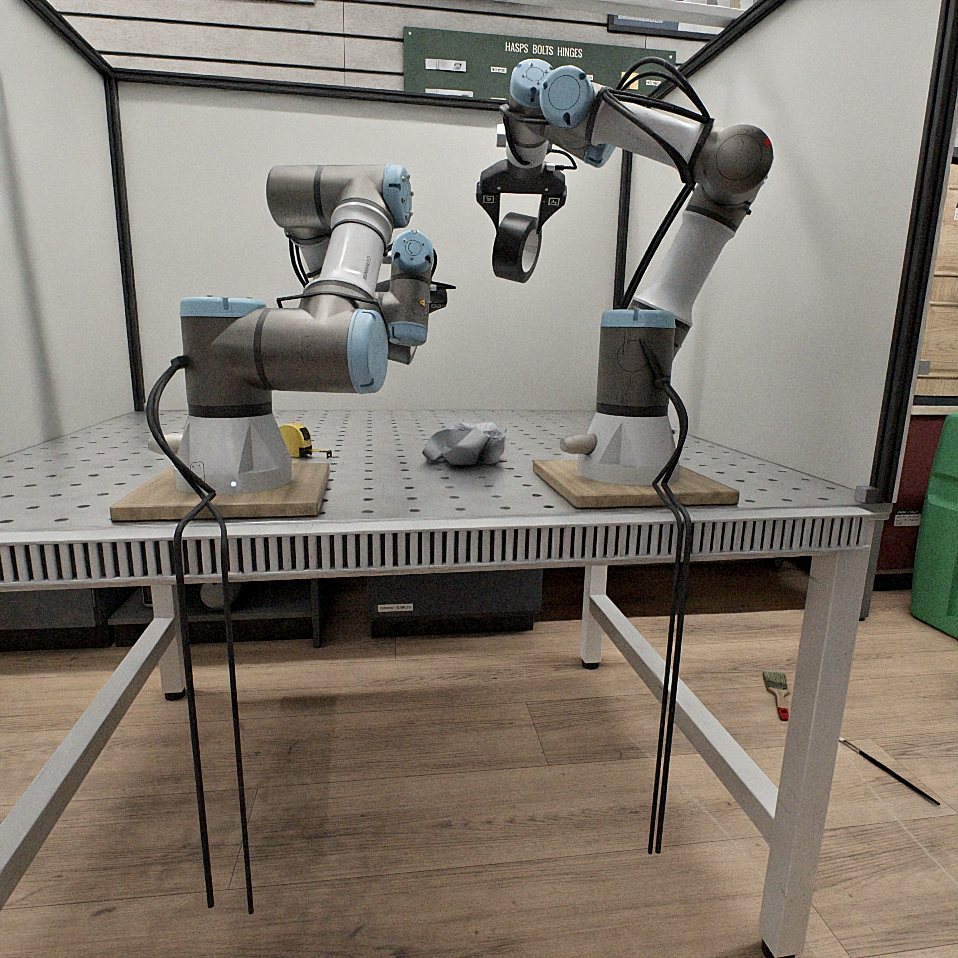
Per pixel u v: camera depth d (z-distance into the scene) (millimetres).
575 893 1051
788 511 735
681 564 2587
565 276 1569
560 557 683
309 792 1269
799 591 2339
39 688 1605
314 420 1360
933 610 2045
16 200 968
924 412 2152
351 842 1146
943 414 2165
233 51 1969
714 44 1119
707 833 1185
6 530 600
